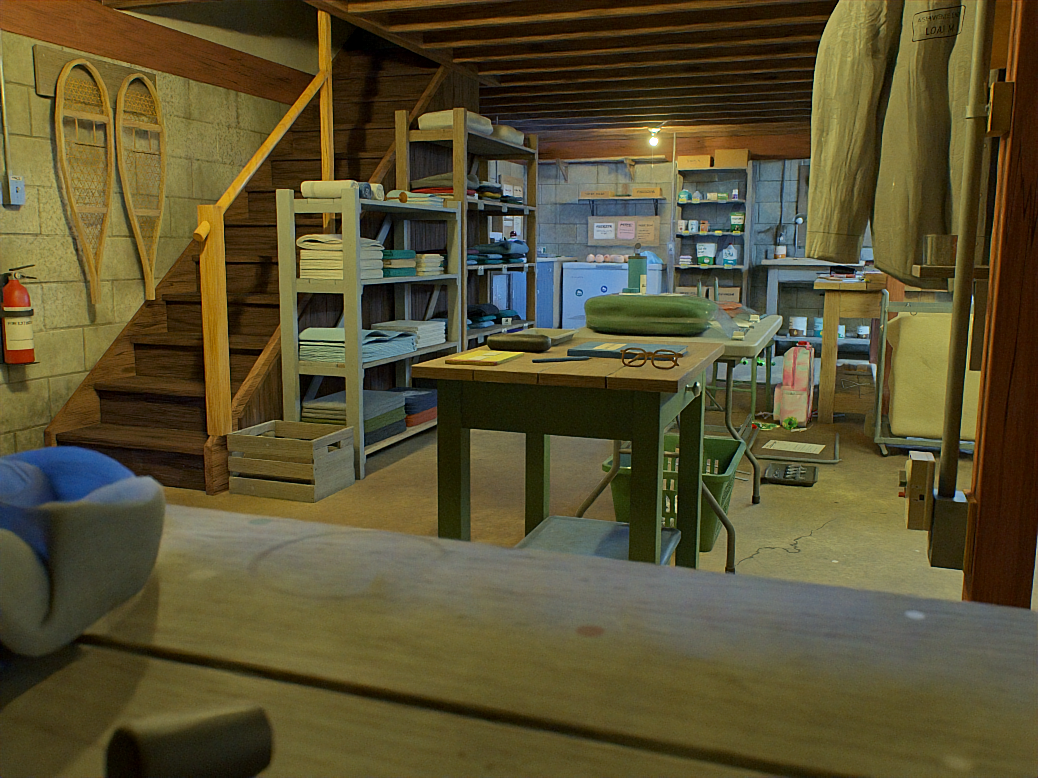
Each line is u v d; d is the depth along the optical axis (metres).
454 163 4.813
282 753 0.232
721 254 9.055
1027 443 1.413
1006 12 1.419
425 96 5.334
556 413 1.865
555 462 4.305
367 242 4.032
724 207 8.980
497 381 1.851
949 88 1.796
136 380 4.227
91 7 4.070
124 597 0.320
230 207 4.992
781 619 0.318
